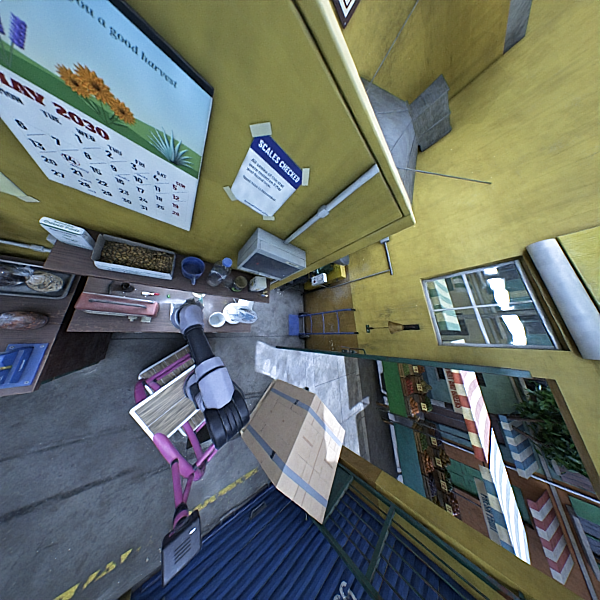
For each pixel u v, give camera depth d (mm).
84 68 191
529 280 1179
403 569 1251
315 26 172
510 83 1362
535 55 1277
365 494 1716
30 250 616
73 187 343
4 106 222
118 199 375
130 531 1173
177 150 277
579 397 927
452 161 1594
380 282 1969
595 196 988
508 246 1225
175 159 291
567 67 1147
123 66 190
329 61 194
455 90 1637
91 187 344
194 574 1213
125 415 1278
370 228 505
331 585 1170
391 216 454
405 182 1571
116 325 735
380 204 412
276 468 1250
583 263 951
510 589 995
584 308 905
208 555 1321
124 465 1220
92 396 1190
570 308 941
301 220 467
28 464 975
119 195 364
